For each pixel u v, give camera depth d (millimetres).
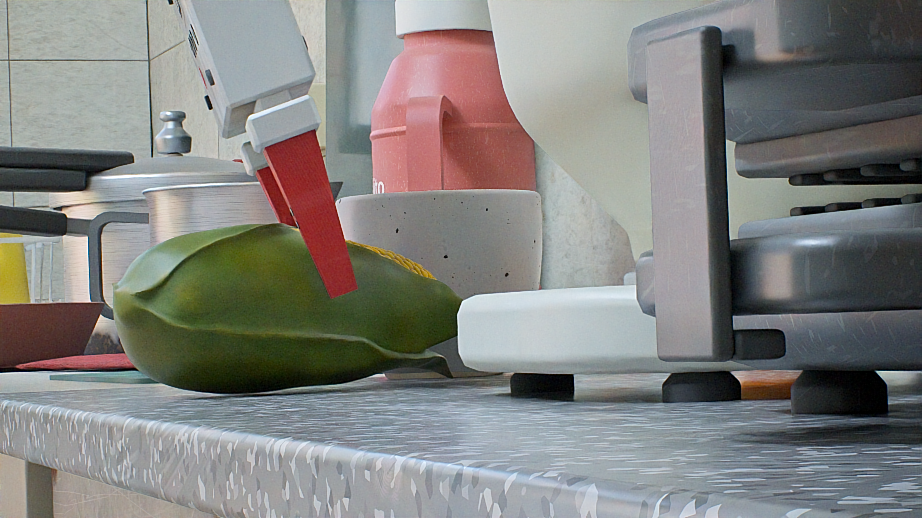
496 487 381
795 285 404
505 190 1002
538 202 1024
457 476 400
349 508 461
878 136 498
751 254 418
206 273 832
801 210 545
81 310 1774
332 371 869
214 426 587
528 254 1011
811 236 403
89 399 874
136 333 835
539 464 387
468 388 839
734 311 427
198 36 843
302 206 842
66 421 771
